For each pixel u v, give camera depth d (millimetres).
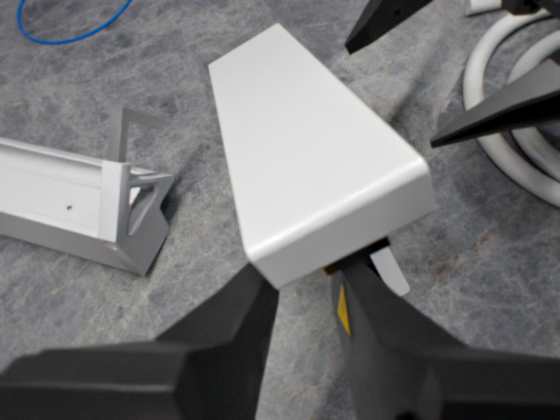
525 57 326
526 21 347
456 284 278
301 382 267
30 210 297
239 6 418
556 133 312
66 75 414
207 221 324
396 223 88
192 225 325
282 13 405
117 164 244
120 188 247
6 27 458
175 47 408
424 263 287
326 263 91
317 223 81
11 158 339
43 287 321
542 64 155
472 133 183
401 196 82
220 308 83
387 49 368
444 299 275
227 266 307
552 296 266
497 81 338
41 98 405
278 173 98
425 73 352
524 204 293
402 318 78
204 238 319
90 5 453
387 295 86
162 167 351
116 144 244
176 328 77
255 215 91
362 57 369
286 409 262
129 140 368
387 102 345
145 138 367
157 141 363
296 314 285
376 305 83
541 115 180
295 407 261
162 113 376
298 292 291
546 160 281
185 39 410
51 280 323
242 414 84
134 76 399
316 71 132
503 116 184
